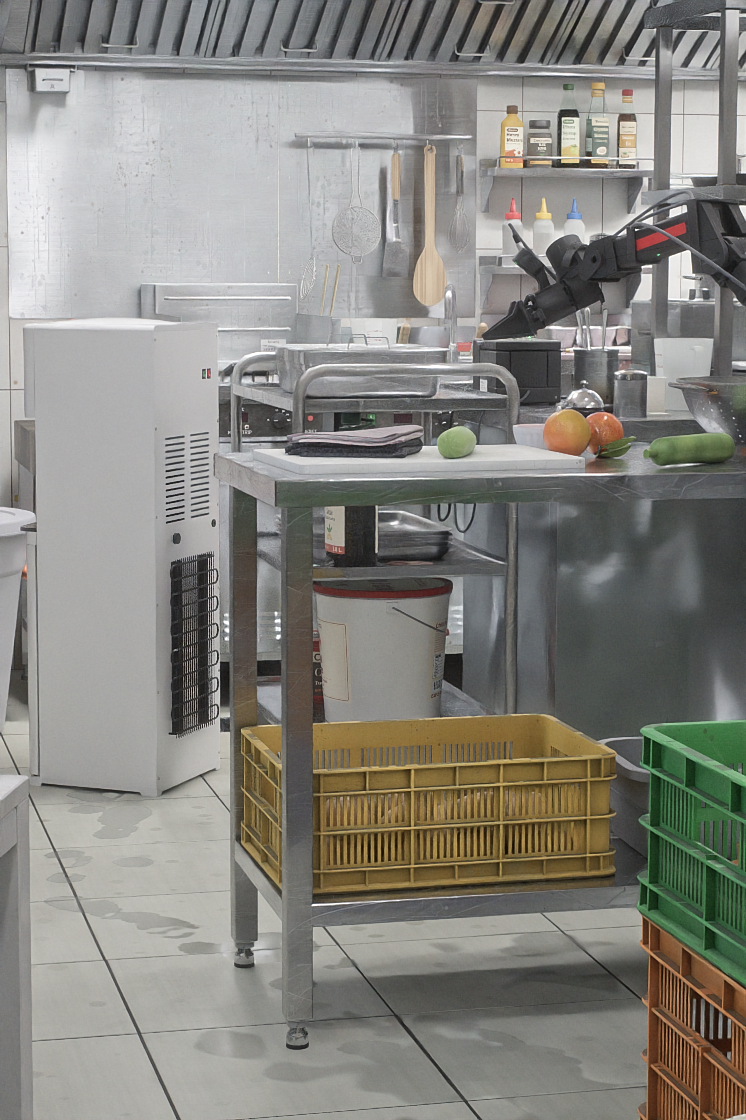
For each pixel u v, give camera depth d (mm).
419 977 3969
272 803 3961
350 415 4829
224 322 6693
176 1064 3534
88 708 5339
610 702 4917
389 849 3719
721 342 4922
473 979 3959
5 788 1756
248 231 6959
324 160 6987
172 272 6921
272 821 3693
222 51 6753
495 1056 3574
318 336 6469
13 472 6883
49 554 5333
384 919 3606
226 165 6922
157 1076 3486
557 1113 3335
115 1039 3647
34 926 4266
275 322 6727
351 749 3984
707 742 2493
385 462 3595
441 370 4769
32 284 6832
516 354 5312
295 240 6994
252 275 6976
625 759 3892
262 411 6260
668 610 4923
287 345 5306
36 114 6780
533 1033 3682
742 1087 2239
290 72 6937
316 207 6997
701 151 7256
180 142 6884
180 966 4026
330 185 7000
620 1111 3344
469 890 3661
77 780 5369
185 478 5359
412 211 7066
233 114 6910
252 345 6719
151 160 6870
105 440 5251
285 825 3561
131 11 6584
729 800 2242
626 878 3735
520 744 4060
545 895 3662
